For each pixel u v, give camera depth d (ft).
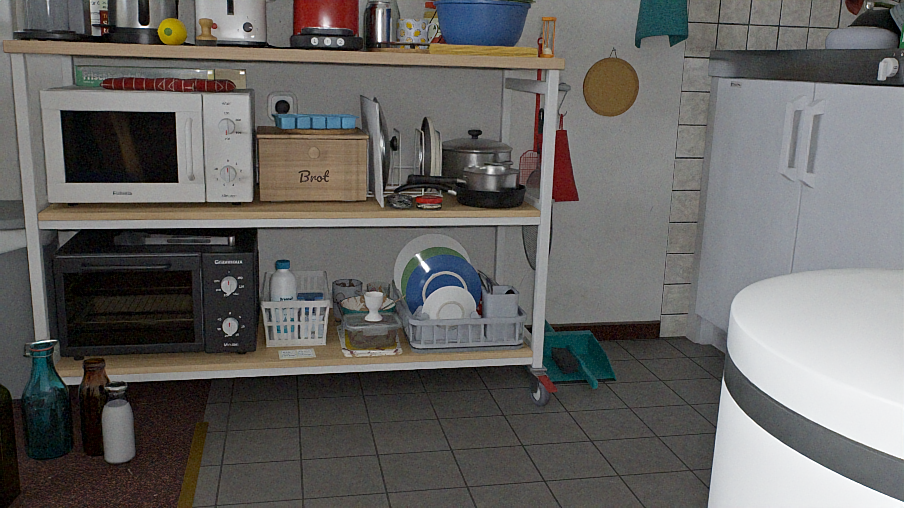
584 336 8.088
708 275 8.204
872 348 1.519
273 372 6.434
